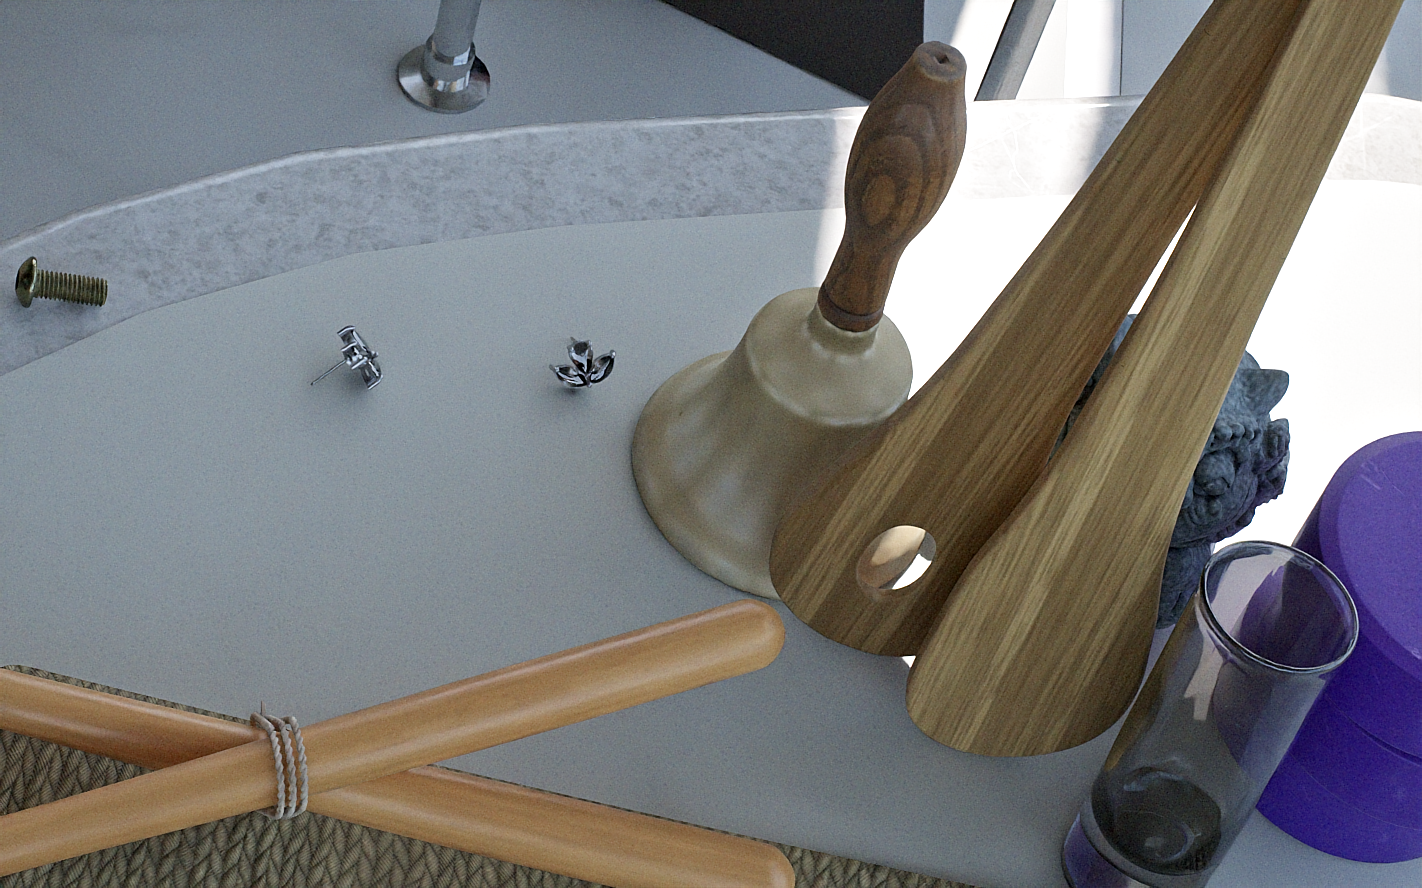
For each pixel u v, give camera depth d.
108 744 0.672
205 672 0.710
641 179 0.845
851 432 0.737
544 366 0.793
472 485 0.763
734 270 0.829
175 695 0.704
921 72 0.662
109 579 0.721
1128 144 0.612
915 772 0.736
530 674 0.673
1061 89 1.988
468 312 0.799
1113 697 0.719
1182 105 0.601
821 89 1.937
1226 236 0.609
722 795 0.720
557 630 0.740
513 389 0.786
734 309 0.820
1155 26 2.051
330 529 0.745
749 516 0.754
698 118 0.866
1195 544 0.746
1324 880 0.741
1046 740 0.734
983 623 0.705
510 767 0.712
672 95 1.904
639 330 0.808
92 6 1.847
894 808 0.728
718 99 1.911
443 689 0.670
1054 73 1.997
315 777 0.657
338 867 0.682
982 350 0.665
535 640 0.737
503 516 0.759
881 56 1.933
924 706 0.730
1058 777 0.744
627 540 0.762
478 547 0.751
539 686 0.671
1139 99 0.913
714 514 0.758
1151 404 0.646
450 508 0.757
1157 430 0.652
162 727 0.673
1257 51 0.588
